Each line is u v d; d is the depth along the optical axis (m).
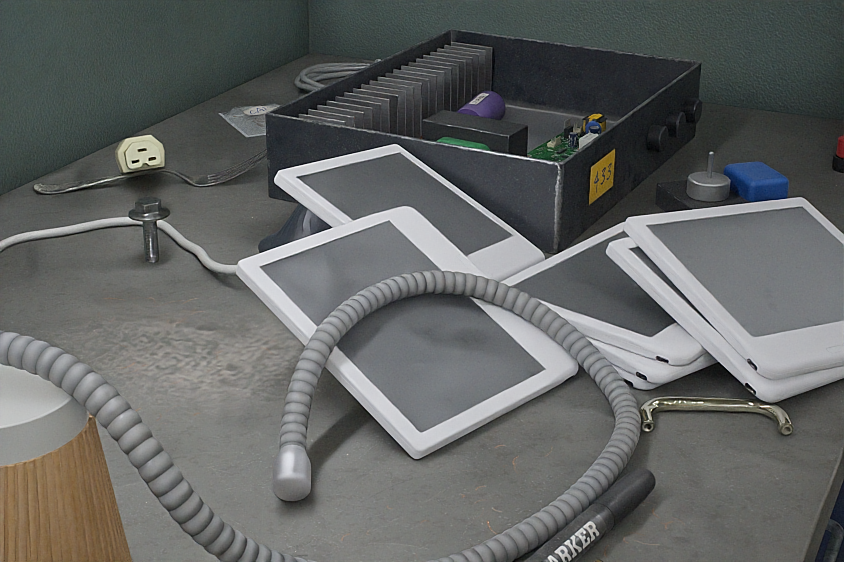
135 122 1.278
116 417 0.568
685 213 0.903
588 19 1.402
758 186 1.063
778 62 1.339
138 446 0.567
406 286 0.825
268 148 1.104
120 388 0.825
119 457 0.753
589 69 1.299
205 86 1.373
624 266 0.861
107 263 0.996
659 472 0.744
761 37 1.337
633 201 1.121
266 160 1.206
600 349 0.842
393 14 1.491
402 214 0.896
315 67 1.426
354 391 0.770
